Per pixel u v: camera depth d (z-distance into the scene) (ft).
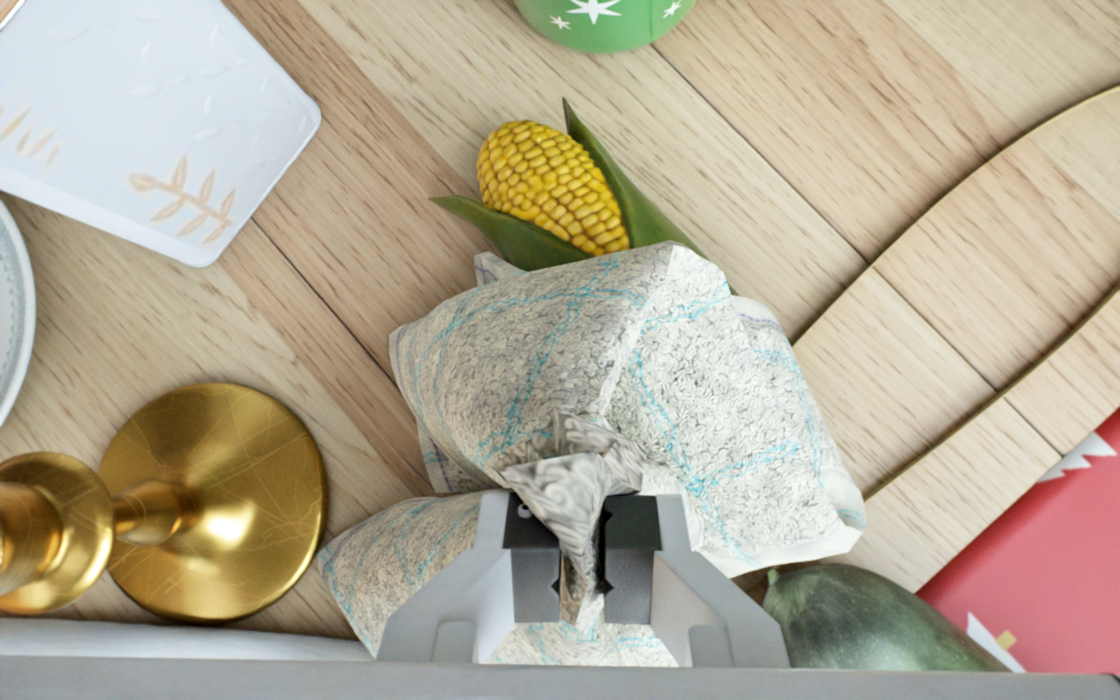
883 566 0.963
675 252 0.693
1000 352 0.986
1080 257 0.994
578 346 0.603
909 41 1.043
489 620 0.461
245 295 1.056
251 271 1.059
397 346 1.007
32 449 1.048
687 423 0.778
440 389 0.713
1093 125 1.014
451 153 1.063
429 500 0.956
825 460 0.816
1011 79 1.028
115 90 0.748
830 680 0.352
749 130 1.041
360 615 0.889
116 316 1.063
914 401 0.985
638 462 0.527
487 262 0.924
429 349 0.802
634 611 0.484
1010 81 1.028
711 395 0.761
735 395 0.755
